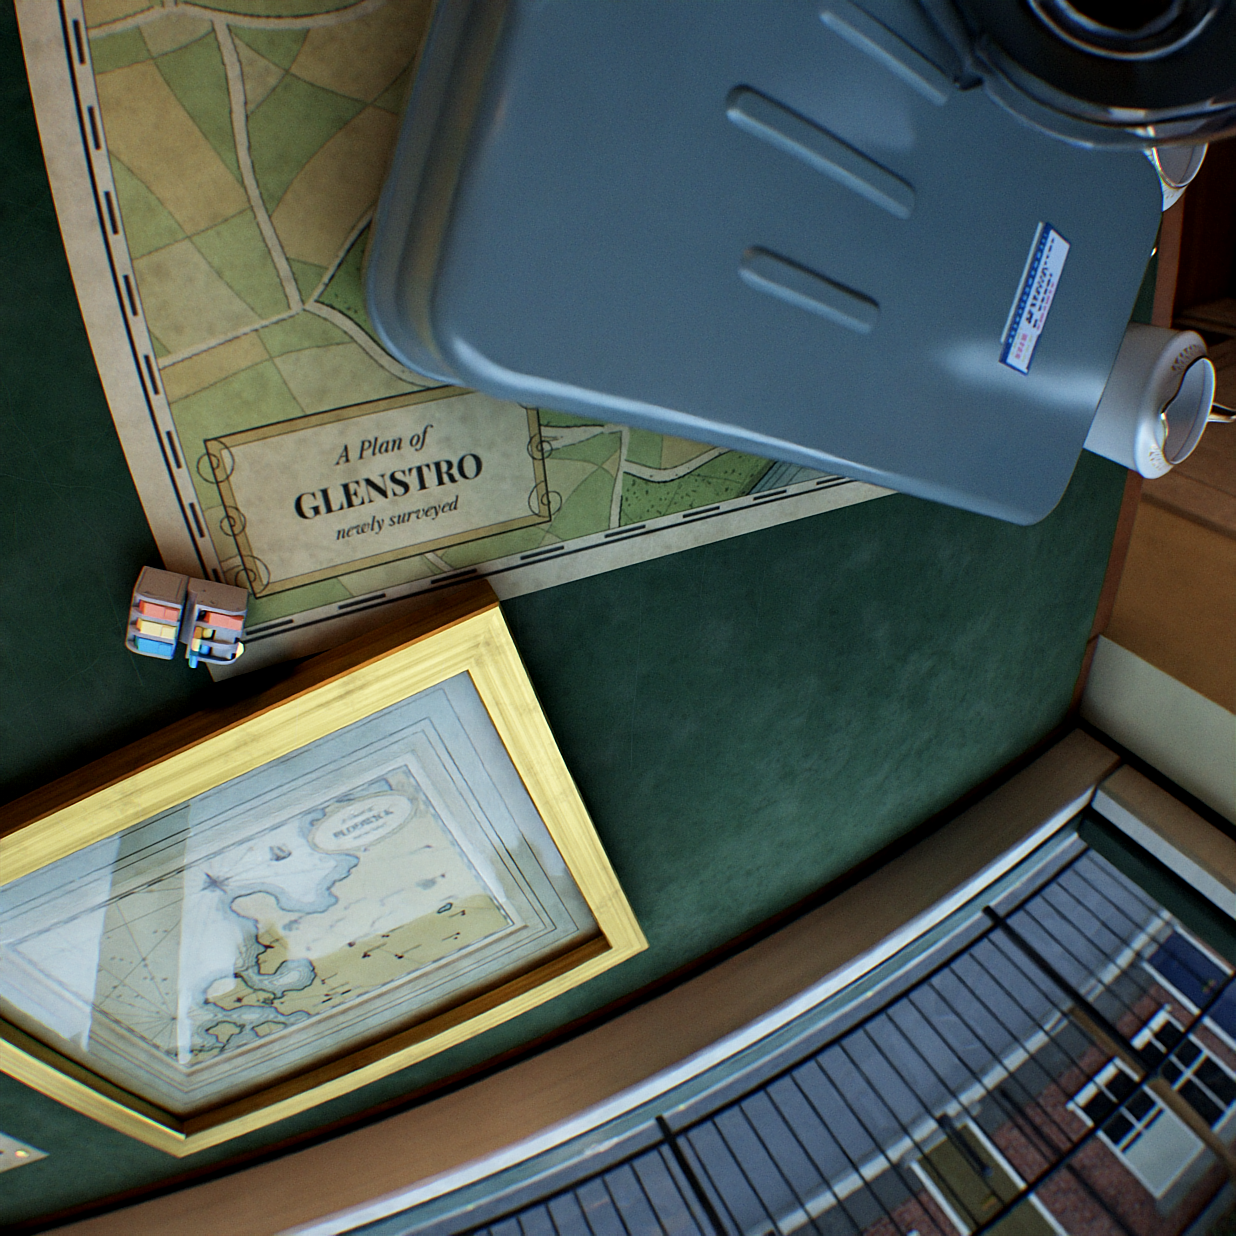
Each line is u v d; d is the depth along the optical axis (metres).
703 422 0.125
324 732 0.236
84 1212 0.380
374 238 0.132
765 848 0.436
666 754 0.351
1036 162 0.131
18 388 0.160
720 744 0.366
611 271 0.105
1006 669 0.482
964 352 0.146
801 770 0.413
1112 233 0.153
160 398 0.182
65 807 0.200
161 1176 0.339
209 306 0.178
